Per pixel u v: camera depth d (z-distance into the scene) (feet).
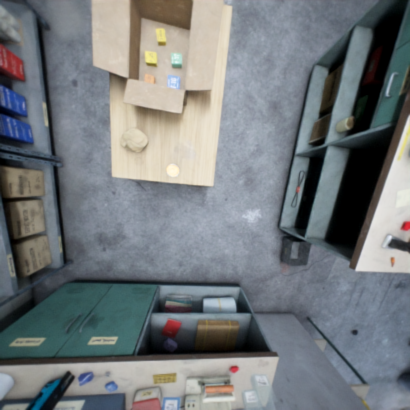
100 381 3.019
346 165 3.871
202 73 1.876
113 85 2.173
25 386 2.875
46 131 4.025
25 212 3.936
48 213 4.461
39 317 3.739
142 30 2.056
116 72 1.818
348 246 3.851
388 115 2.599
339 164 3.847
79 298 4.439
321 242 3.974
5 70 3.367
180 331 4.500
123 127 2.302
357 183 4.011
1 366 2.730
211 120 2.395
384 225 2.677
